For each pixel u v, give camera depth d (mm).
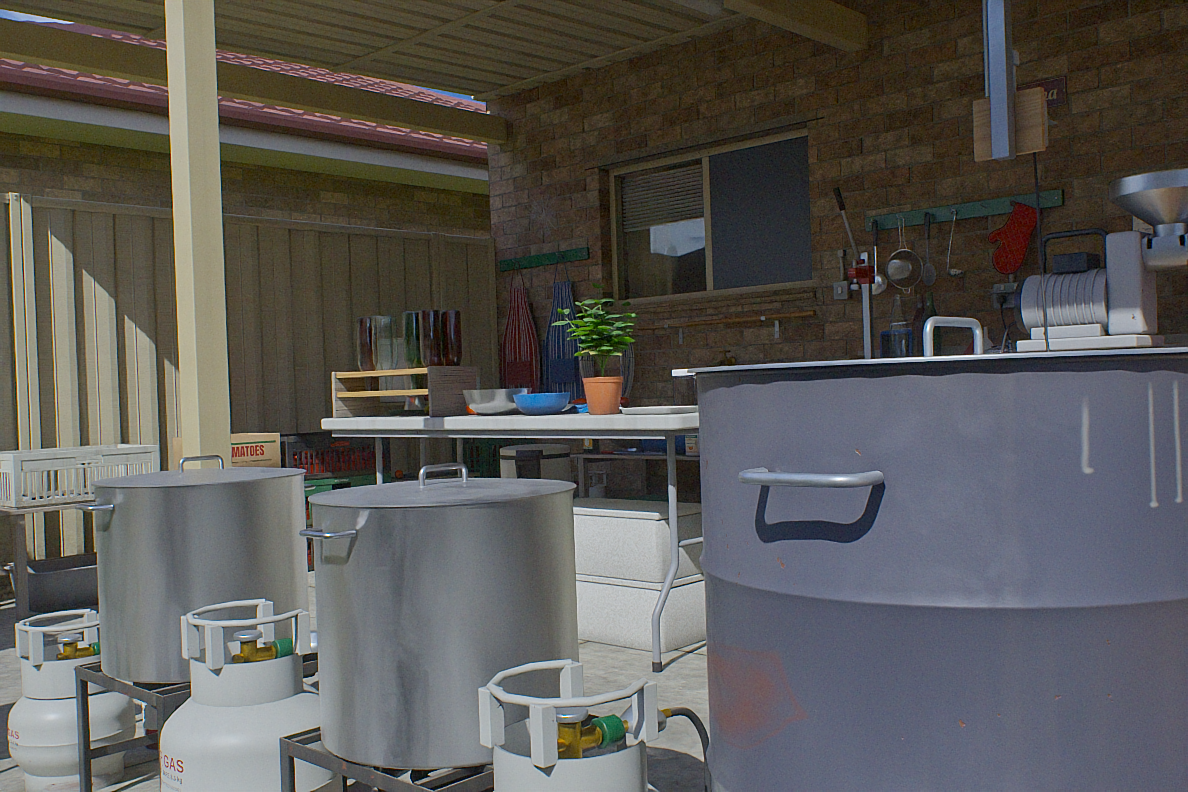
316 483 5511
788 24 4884
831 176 5439
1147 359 962
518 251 6970
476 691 1645
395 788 1624
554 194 6738
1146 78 4456
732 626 1139
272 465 5338
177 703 2144
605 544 3699
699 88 5970
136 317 5466
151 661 2199
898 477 986
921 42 5098
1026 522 955
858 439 1004
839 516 1017
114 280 5410
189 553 2197
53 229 5190
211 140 2879
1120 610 954
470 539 1643
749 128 5763
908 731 988
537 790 1384
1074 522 953
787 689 1064
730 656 1146
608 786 1389
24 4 4986
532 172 6863
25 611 4499
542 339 6850
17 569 4482
